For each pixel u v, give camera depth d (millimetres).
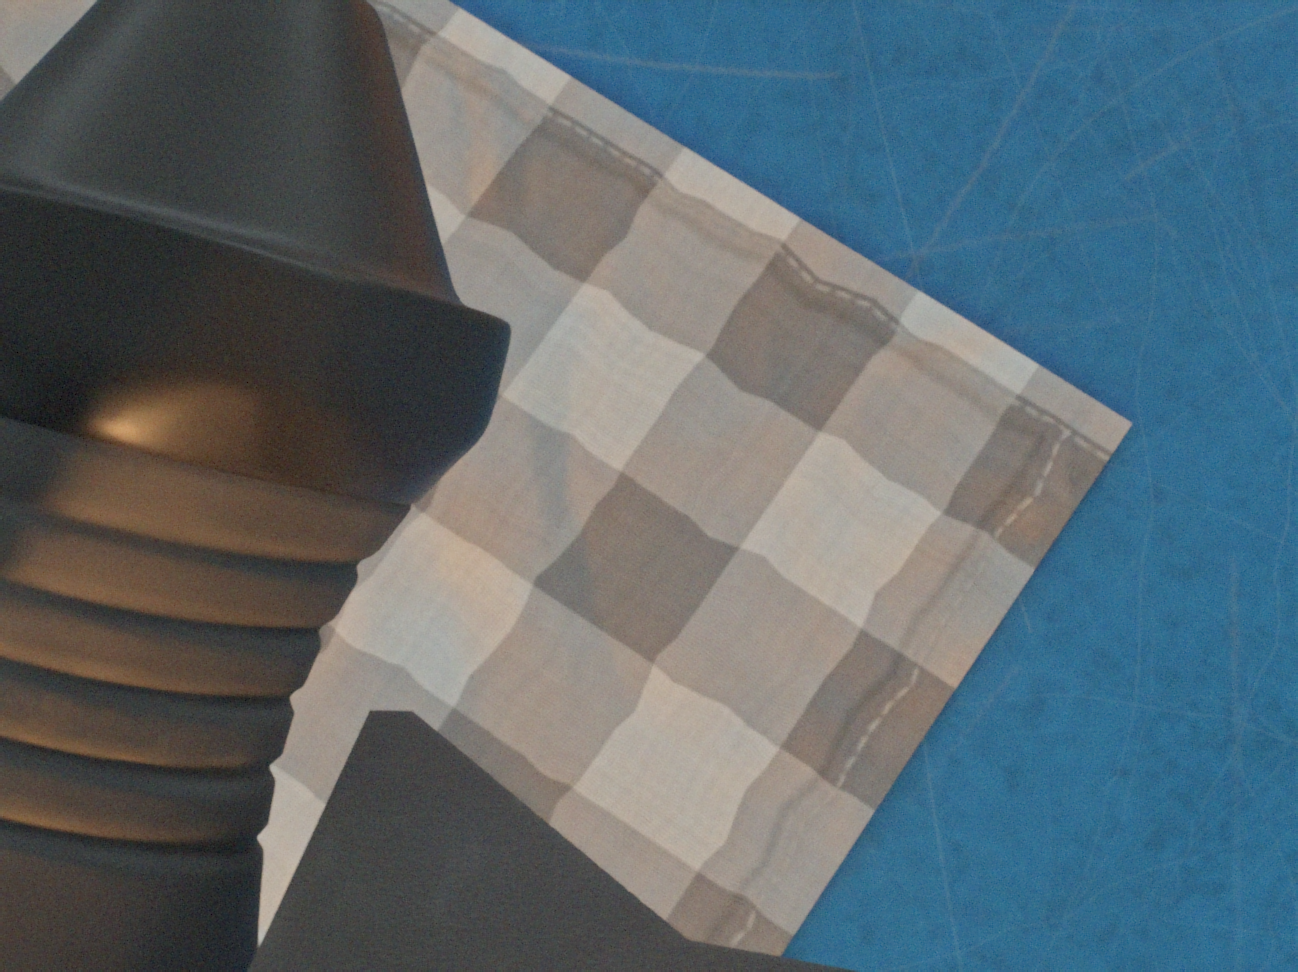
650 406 338
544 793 324
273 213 120
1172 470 335
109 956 122
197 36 123
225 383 116
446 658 329
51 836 122
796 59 353
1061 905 319
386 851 108
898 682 327
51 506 120
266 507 121
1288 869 320
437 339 124
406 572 332
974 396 338
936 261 344
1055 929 318
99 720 122
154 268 116
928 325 341
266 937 96
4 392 117
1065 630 329
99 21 125
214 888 127
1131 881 320
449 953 94
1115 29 354
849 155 349
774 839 321
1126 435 337
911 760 325
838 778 323
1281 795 323
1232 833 321
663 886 320
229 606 123
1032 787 323
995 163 348
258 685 126
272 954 94
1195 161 348
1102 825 322
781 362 340
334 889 103
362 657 329
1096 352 340
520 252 345
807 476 335
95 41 124
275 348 116
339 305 118
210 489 119
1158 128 349
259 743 128
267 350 116
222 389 116
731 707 326
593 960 93
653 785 324
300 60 124
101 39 124
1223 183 347
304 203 121
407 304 122
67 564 120
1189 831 321
